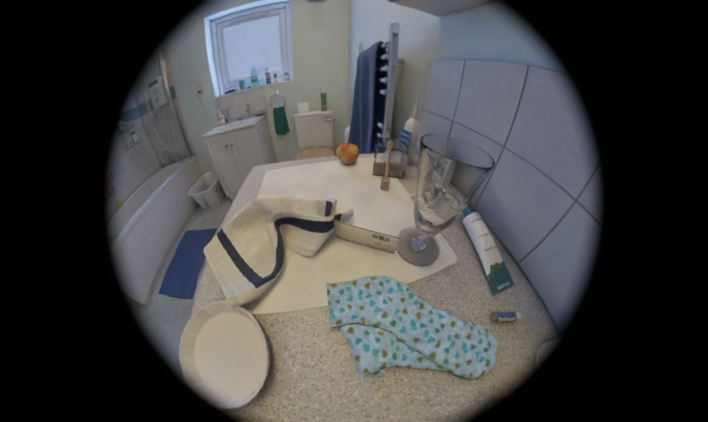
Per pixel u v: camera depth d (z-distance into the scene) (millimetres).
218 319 135
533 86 123
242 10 739
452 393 83
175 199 1143
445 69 293
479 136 262
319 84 1398
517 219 200
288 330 147
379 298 171
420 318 150
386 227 274
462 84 262
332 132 1602
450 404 73
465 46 216
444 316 148
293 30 982
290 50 1180
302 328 151
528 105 143
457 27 207
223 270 192
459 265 213
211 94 1130
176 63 749
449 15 206
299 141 1578
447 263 216
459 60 243
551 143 124
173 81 850
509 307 146
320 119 1478
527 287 160
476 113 253
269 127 1554
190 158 1402
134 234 594
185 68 835
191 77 925
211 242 207
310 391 95
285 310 164
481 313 150
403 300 170
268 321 151
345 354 131
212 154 1192
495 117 212
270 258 213
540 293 139
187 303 706
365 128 706
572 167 98
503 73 163
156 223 857
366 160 470
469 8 152
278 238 209
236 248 219
